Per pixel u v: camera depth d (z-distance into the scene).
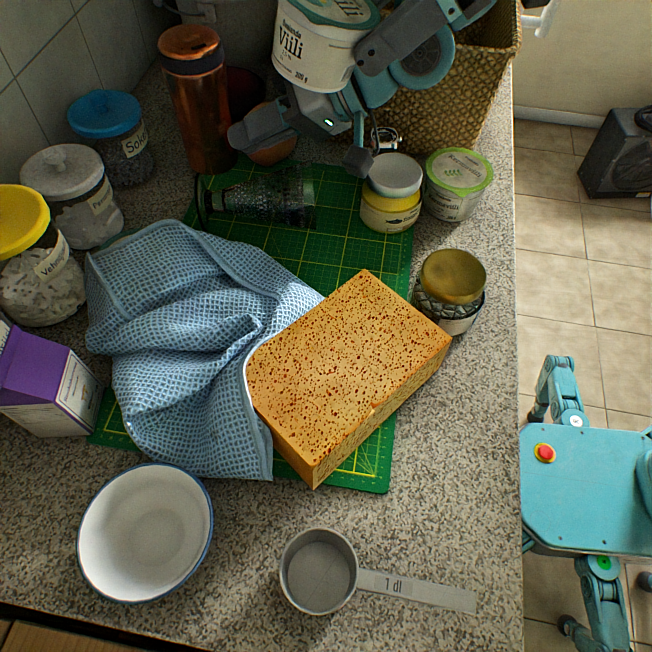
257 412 0.451
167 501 0.452
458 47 0.590
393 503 0.467
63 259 0.529
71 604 0.417
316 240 0.640
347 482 0.473
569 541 1.046
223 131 0.655
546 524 1.063
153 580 0.414
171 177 0.706
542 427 1.183
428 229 0.659
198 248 0.574
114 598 0.381
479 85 0.629
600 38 1.960
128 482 0.439
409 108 0.677
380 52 0.397
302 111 0.522
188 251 0.557
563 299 1.726
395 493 0.472
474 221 0.669
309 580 0.428
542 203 1.985
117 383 0.473
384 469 0.480
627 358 1.602
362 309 0.504
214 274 0.569
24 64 0.581
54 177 0.564
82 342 0.556
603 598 1.020
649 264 1.819
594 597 1.014
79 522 0.453
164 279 0.524
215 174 0.700
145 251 0.543
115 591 0.391
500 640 0.409
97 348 0.507
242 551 0.442
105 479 0.474
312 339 0.483
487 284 0.611
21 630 0.631
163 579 0.413
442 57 0.485
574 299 1.727
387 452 0.490
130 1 0.768
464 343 0.564
